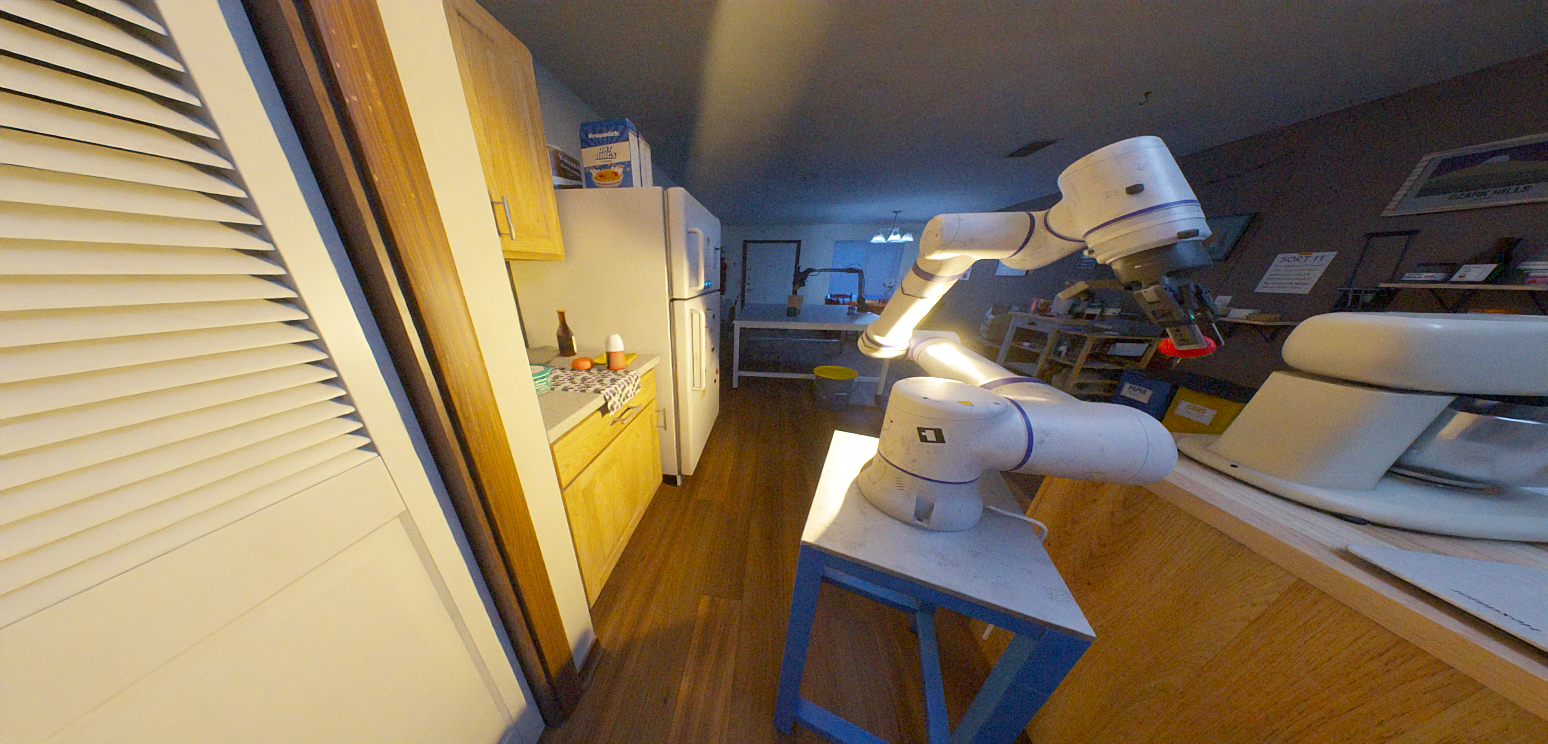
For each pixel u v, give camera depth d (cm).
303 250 30.7
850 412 247.4
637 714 77.2
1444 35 118.1
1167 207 39.9
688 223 115.2
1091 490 64.3
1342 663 35.7
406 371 39.6
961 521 51.6
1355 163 164.7
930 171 278.4
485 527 50.1
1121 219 42.4
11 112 19.1
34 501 20.4
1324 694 36.7
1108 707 58.3
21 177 19.8
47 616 20.8
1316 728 37.1
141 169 23.2
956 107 172.0
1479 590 32.3
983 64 136.8
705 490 157.0
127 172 22.4
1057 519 71.1
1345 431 43.6
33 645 20.4
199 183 25.2
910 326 89.0
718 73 144.7
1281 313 185.0
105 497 23.0
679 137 213.5
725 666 86.8
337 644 35.7
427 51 37.1
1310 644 37.9
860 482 62.4
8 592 20.3
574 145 165.4
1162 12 109.1
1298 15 109.8
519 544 55.6
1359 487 45.3
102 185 22.3
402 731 43.3
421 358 39.0
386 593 40.1
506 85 85.6
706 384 171.7
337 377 34.3
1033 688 43.0
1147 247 41.3
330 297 32.8
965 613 43.4
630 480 112.2
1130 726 54.8
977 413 45.9
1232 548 44.7
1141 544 55.2
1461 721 29.6
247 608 29.0
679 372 133.4
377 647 39.6
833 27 117.1
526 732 67.9
